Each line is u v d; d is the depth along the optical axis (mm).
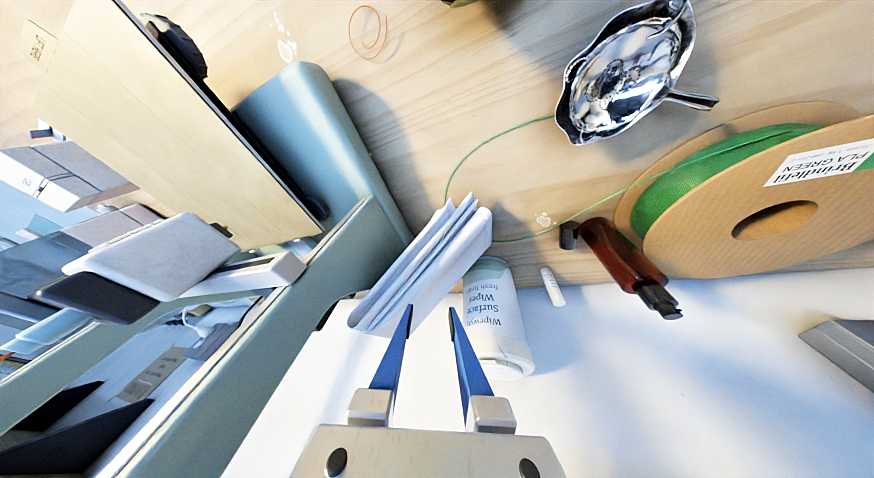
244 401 103
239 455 373
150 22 151
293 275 136
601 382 277
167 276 131
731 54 162
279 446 360
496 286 317
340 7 180
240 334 111
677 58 148
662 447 220
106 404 643
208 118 173
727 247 215
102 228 387
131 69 155
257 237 289
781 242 202
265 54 213
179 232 140
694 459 208
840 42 150
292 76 179
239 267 144
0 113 329
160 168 225
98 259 110
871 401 198
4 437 548
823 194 167
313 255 164
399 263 215
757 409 218
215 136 185
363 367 424
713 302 302
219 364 99
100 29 140
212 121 175
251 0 186
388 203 283
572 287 398
